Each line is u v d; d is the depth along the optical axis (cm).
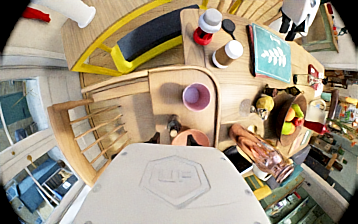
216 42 24.1
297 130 28.7
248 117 33.4
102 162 123.6
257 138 21.4
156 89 26.7
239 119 33.6
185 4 63.7
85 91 23.9
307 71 23.6
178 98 27.7
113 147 125.7
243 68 26.9
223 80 28.6
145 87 27.7
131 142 122.3
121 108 48.8
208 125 30.9
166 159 6.2
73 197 50.4
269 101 25.1
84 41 22.2
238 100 31.0
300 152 56.9
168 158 6.3
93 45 25.7
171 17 54.1
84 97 96.7
